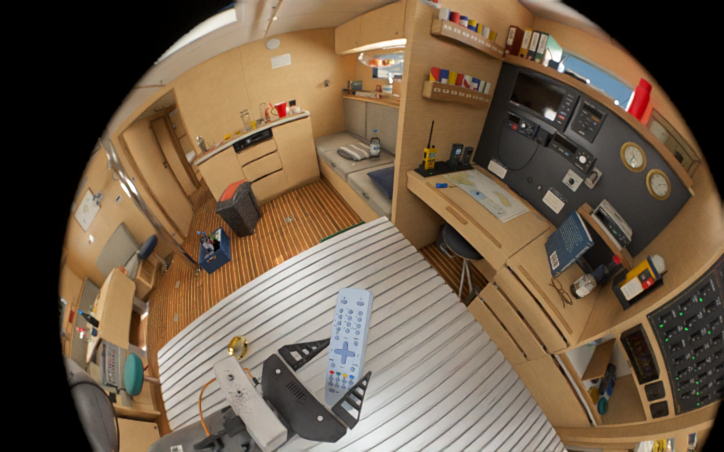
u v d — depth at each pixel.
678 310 0.137
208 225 1.724
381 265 0.671
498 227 0.743
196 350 0.465
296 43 0.634
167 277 1.340
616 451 0.292
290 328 0.546
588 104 0.270
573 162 0.527
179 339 0.467
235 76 0.607
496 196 0.861
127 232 0.702
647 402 0.237
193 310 1.224
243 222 1.457
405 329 0.574
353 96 1.416
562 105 0.376
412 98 0.541
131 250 0.841
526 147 0.703
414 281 0.651
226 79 0.567
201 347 0.474
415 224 1.336
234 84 0.683
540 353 0.718
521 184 0.870
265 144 1.302
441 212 0.873
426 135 0.746
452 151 0.845
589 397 0.513
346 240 0.713
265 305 0.571
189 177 1.909
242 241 1.604
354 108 1.518
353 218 1.789
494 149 0.870
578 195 0.614
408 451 0.421
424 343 0.571
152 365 0.887
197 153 1.008
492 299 0.867
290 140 1.437
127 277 0.757
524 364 0.842
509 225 0.761
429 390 0.510
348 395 0.239
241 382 0.126
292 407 0.189
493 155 0.903
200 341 0.482
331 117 1.730
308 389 0.224
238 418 0.106
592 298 0.629
